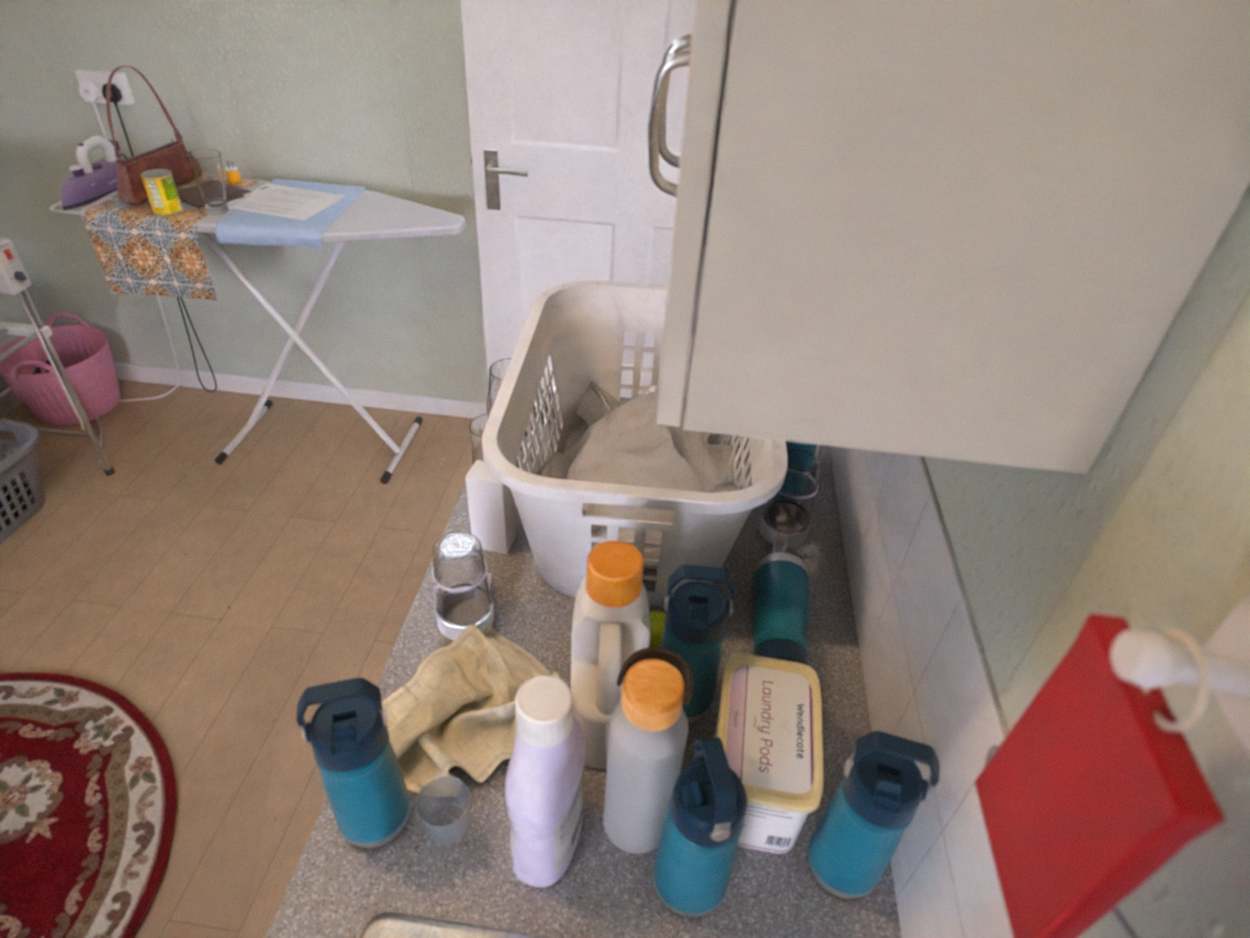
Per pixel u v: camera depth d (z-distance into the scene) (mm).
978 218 422
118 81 2281
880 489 1014
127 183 2123
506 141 2165
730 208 436
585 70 2032
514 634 1019
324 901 750
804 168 417
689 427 535
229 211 2162
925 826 723
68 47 2266
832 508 1251
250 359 2918
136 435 2766
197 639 2081
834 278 454
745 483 1051
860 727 934
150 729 1853
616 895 769
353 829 758
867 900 776
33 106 2393
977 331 464
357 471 2670
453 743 884
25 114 2412
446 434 2862
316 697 662
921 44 373
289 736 1871
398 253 2564
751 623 1054
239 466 2659
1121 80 372
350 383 2932
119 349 2963
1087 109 382
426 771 860
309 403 2975
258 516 2469
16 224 2668
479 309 2662
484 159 2196
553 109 2102
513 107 2111
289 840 1676
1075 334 458
